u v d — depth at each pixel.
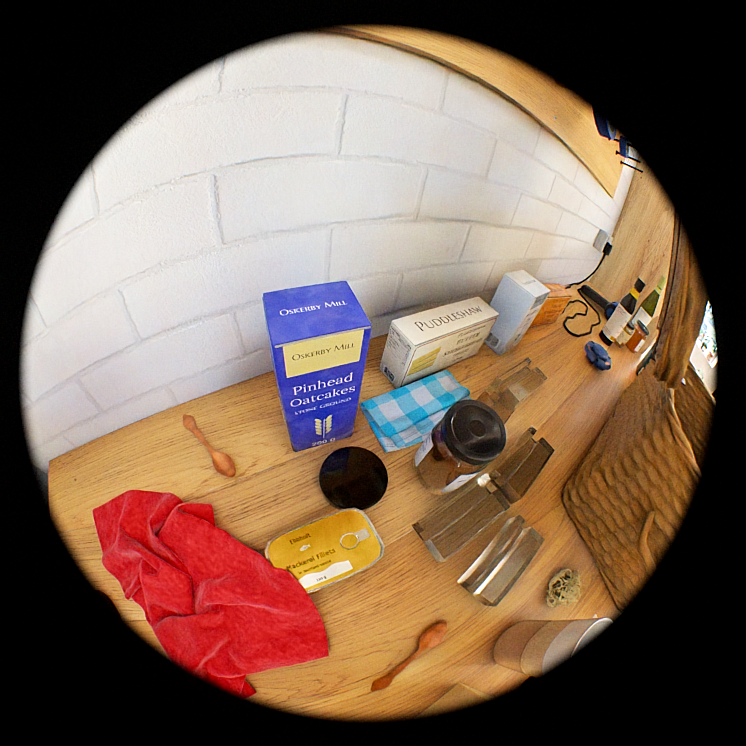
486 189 0.306
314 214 0.236
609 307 0.648
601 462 0.234
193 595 0.162
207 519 0.218
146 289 0.188
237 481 0.262
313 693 0.111
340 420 0.277
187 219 0.170
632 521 0.167
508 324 0.405
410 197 0.271
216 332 0.274
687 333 0.100
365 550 0.219
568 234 0.524
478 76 0.133
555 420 0.373
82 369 0.177
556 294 0.476
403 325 0.321
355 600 0.200
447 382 0.376
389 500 0.275
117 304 0.174
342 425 0.287
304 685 0.118
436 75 0.141
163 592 0.140
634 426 0.219
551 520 0.265
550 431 0.358
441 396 0.354
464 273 0.433
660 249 0.511
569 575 0.194
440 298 0.452
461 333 0.346
